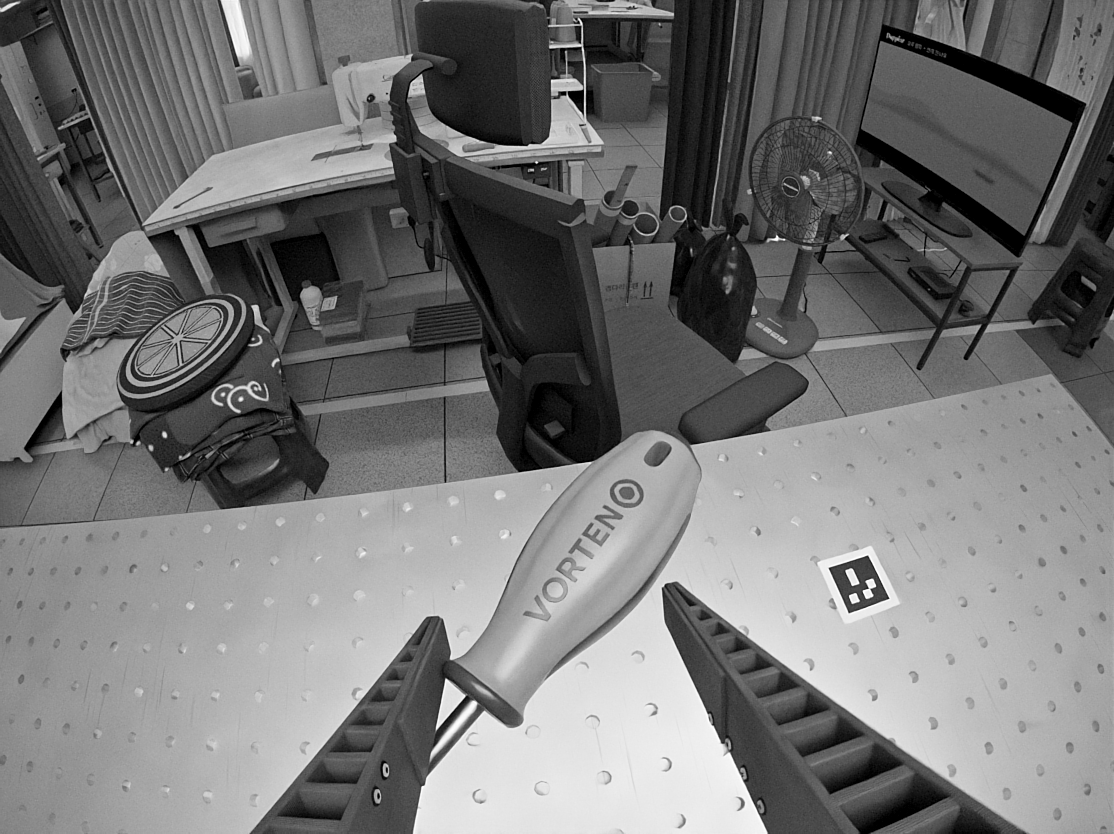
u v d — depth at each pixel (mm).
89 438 1543
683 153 2141
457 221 810
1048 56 1637
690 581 478
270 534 520
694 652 108
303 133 1575
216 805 319
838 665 405
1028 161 1129
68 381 1469
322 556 503
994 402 622
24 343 1468
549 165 1328
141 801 307
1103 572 420
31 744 316
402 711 90
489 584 484
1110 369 1728
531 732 395
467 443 1569
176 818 303
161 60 1335
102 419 1528
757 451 596
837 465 564
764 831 313
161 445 1013
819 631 431
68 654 395
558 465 845
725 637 103
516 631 122
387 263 2180
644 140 3448
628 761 365
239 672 410
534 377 731
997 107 1174
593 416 770
